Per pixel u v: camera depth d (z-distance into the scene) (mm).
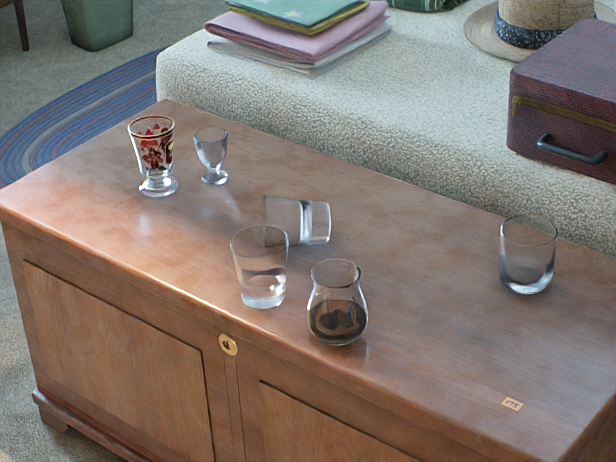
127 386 2057
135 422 2101
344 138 2189
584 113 1883
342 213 1956
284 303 1756
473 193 2047
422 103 2182
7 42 3992
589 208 1911
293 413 1767
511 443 1484
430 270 1809
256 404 1827
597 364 1604
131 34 3955
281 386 1761
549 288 1756
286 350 1682
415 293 1762
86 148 2185
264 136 2190
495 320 1698
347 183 2036
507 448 1482
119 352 2018
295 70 2304
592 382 1574
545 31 2332
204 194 2027
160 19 4079
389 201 1981
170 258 1868
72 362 2149
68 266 2001
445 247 1860
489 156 2019
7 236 2095
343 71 2311
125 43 3920
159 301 1867
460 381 1590
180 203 2006
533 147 1983
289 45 2283
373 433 1670
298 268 1830
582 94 1870
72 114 3485
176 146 2174
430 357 1636
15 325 2638
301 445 1794
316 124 2223
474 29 2449
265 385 1780
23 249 2078
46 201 2033
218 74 2351
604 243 1913
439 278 1791
